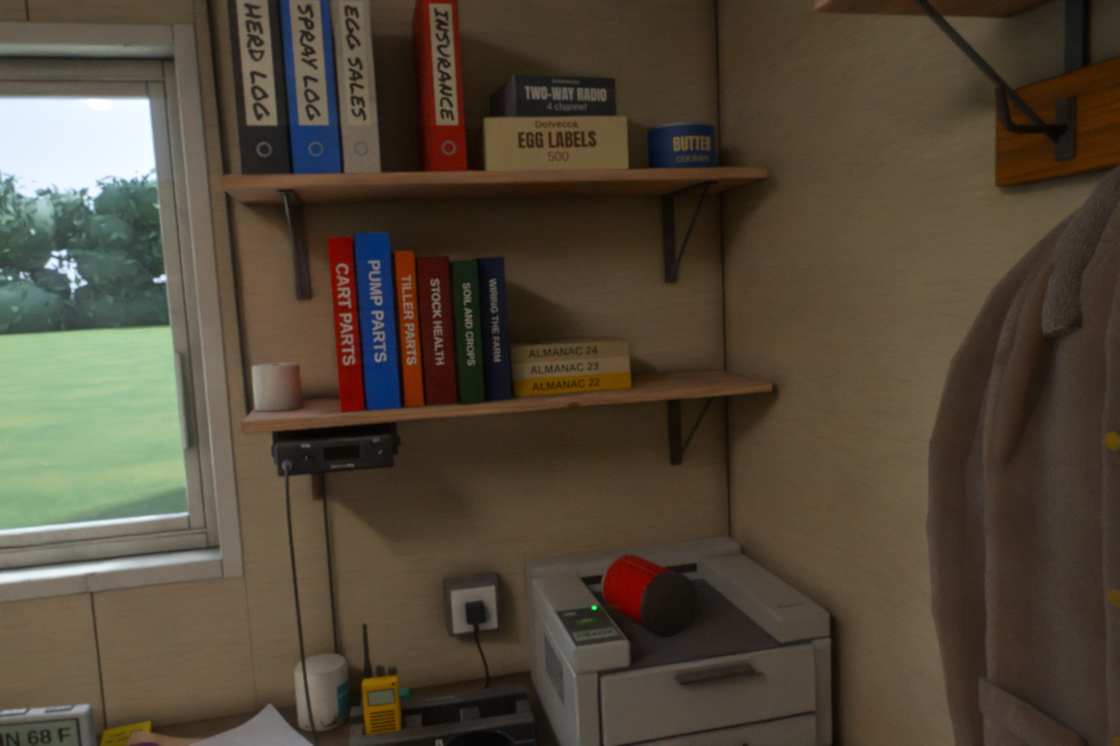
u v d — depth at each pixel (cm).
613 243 166.9
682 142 149.5
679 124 149.3
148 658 154.3
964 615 87.5
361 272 133.3
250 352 153.4
